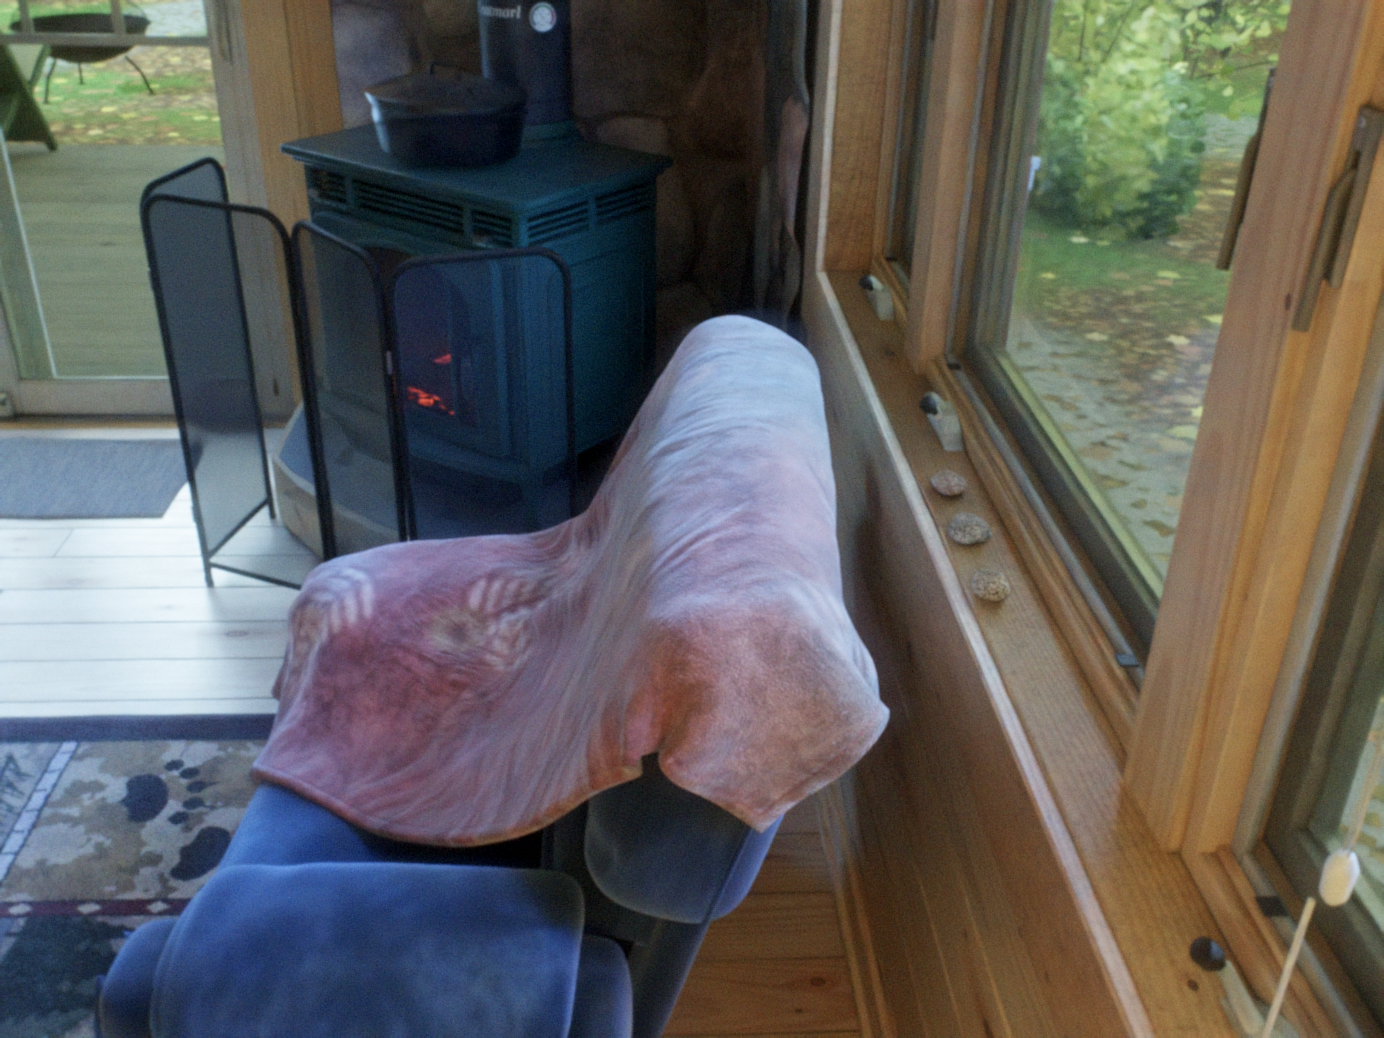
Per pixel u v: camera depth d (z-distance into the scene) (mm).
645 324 2816
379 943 1251
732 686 1069
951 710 1353
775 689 1080
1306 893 892
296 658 1847
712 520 1223
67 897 2048
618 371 2790
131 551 2990
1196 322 1055
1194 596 967
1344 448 830
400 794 1604
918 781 1593
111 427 3559
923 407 1627
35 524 3089
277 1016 1233
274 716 2456
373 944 1251
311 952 1248
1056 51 1385
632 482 1435
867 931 1923
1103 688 1188
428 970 1238
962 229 1752
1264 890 939
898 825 1711
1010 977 1220
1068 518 1424
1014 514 1461
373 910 1279
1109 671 1201
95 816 2209
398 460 2311
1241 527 893
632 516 1368
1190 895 987
